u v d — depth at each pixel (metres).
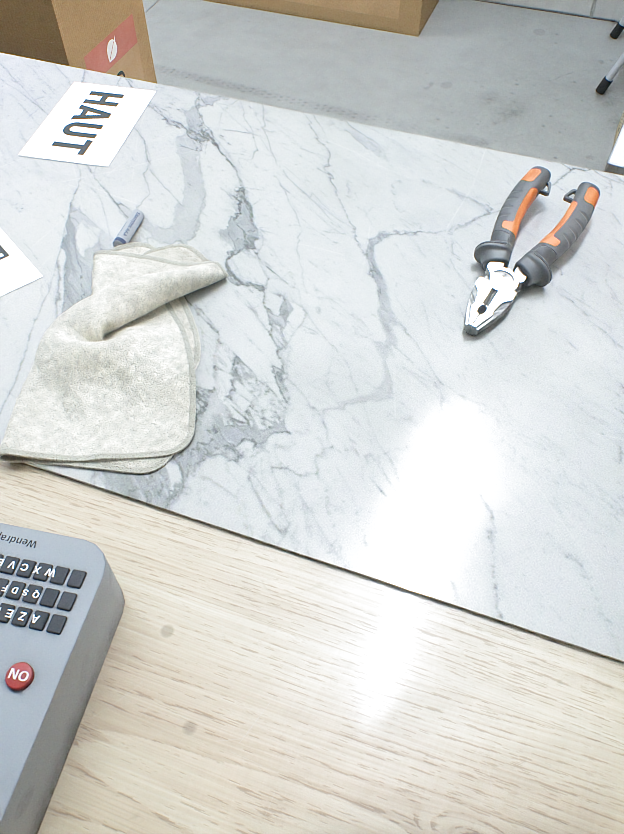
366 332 0.554
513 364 0.534
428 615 0.423
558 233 0.585
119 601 0.416
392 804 0.365
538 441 0.493
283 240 0.618
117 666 0.406
